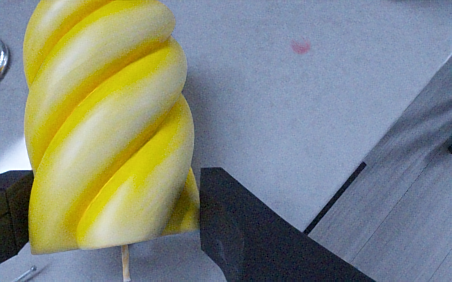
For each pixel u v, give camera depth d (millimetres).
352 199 926
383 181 943
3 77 184
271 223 90
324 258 76
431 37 202
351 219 913
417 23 204
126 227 103
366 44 199
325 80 192
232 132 182
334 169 179
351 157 181
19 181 116
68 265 162
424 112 1001
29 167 173
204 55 193
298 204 173
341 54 196
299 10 203
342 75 193
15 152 174
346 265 73
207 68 191
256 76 191
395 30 202
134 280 161
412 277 881
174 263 164
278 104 187
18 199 115
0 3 196
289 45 197
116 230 102
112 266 162
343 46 198
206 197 108
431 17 205
